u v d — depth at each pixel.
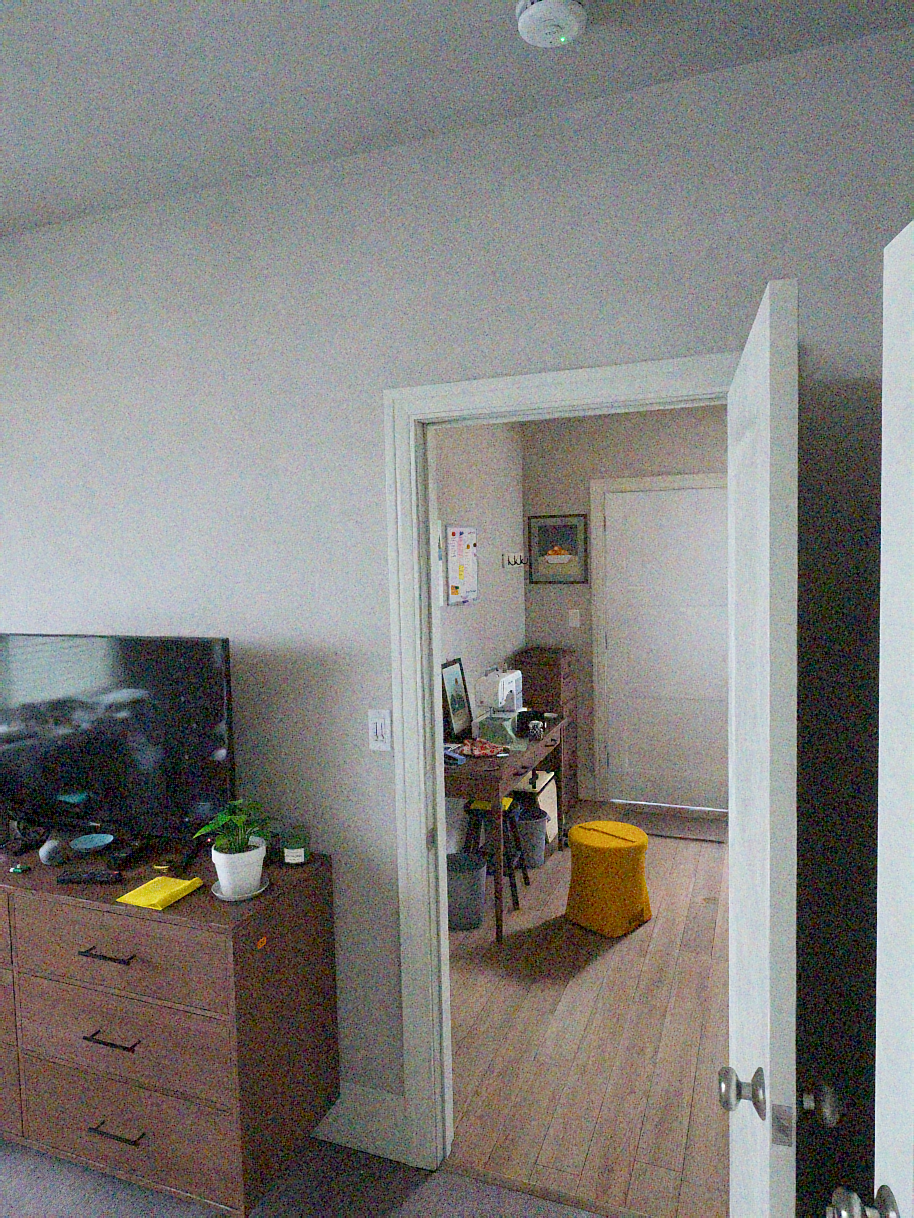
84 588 2.531
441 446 4.047
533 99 1.848
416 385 2.067
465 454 4.369
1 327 2.583
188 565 2.375
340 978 2.280
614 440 5.137
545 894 3.922
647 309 1.843
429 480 2.119
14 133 1.939
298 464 2.213
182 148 2.031
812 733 1.777
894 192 1.648
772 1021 1.067
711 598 4.987
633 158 1.831
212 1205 1.900
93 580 2.515
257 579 2.289
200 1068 1.888
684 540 5.030
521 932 3.542
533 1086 2.532
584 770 5.363
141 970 1.935
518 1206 2.073
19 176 2.158
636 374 1.848
